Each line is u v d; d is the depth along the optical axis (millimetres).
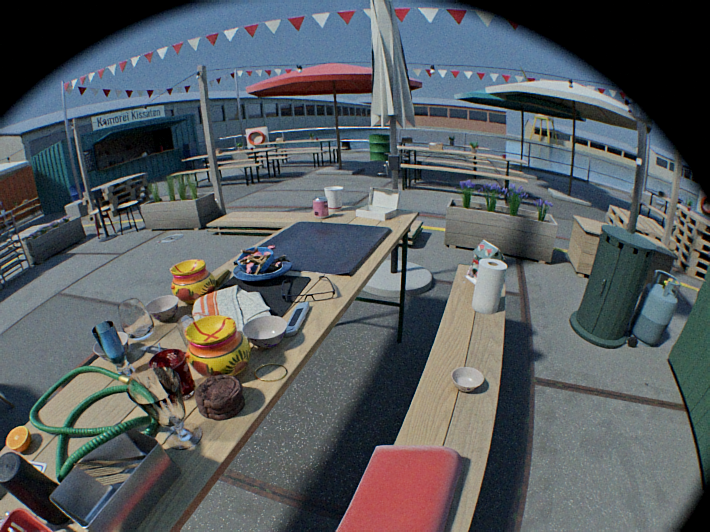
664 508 889
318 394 1731
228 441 608
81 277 3314
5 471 358
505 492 1190
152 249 3722
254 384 728
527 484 1201
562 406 1516
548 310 2229
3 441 1438
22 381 1894
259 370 763
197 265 1008
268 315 896
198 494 517
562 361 1786
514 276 2664
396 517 682
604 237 1580
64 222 4445
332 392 1737
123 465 541
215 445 600
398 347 1992
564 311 2210
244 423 642
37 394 1784
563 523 1012
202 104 3163
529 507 1111
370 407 1640
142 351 844
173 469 526
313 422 1586
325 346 2038
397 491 741
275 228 3637
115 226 5073
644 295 1711
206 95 3090
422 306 2332
